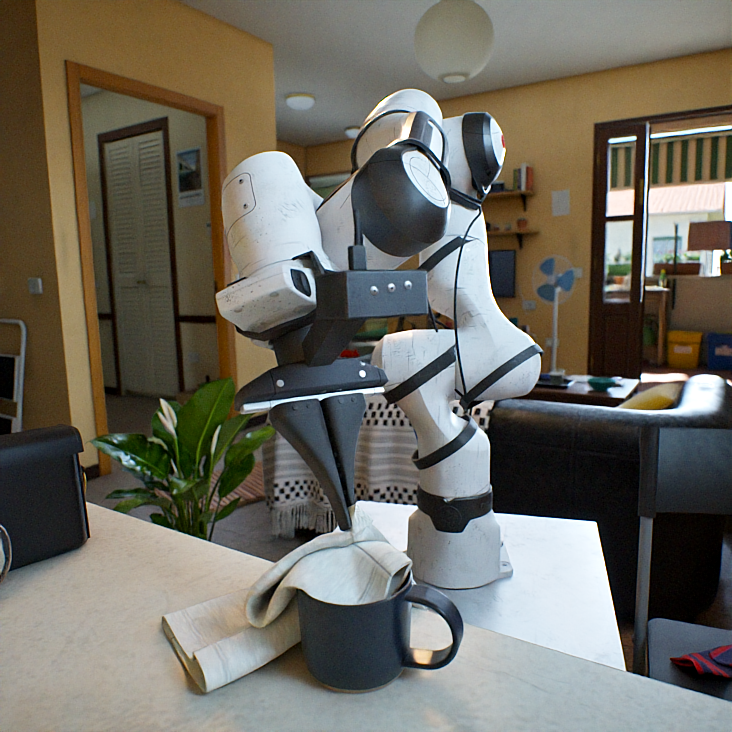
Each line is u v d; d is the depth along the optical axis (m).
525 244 5.354
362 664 0.417
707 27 3.953
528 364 0.847
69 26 2.898
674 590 1.649
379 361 0.879
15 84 2.928
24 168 2.980
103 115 5.075
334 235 0.559
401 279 0.399
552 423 1.731
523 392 0.871
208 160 3.846
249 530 2.489
